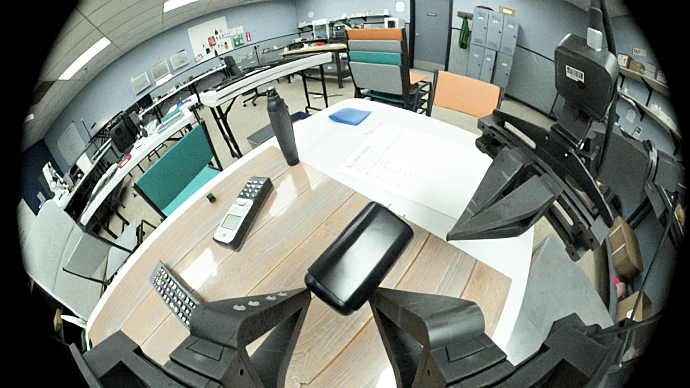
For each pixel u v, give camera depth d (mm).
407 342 66
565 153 75
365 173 331
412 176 318
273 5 3851
